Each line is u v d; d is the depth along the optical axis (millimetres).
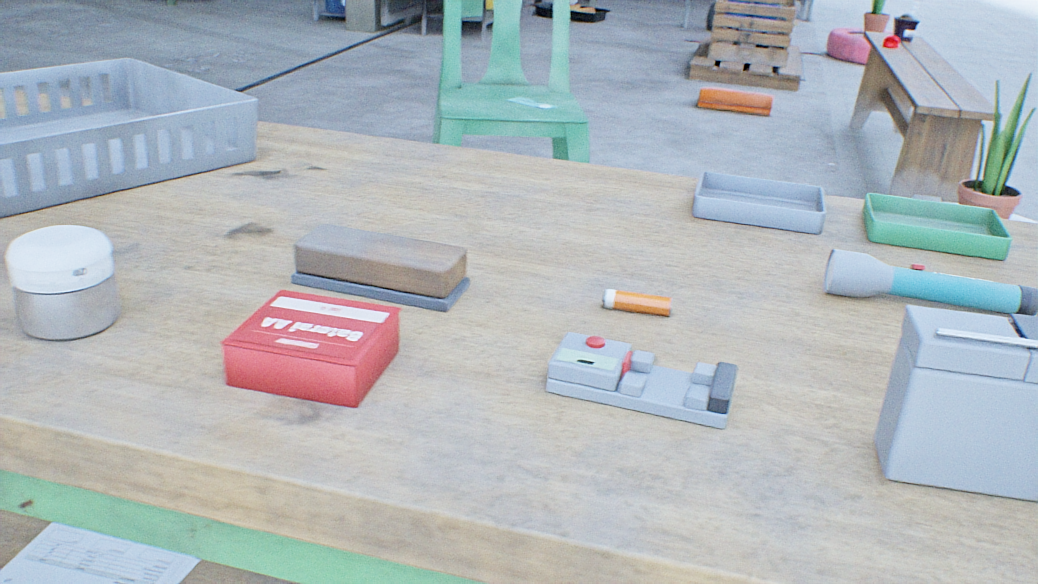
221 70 4754
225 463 490
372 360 559
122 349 592
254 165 947
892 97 4121
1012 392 473
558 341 636
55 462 521
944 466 497
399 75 4870
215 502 501
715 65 5621
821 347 650
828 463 521
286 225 802
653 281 737
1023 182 3775
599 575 454
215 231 781
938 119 3124
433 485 483
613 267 758
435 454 508
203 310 648
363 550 487
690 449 526
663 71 5360
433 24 6399
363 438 518
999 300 706
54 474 525
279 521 494
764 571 437
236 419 528
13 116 995
